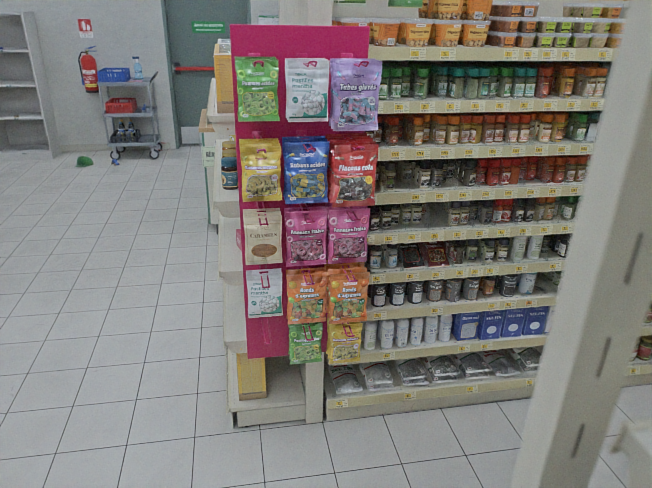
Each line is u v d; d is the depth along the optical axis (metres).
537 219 2.275
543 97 2.034
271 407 2.430
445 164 2.181
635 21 0.367
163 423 2.462
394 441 2.388
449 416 2.540
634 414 2.577
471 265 2.514
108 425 2.444
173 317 3.287
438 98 1.977
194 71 6.836
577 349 0.453
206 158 4.137
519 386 2.605
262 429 2.440
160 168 6.187
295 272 1.921
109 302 3.434
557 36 1.947
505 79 1.986
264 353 2.198
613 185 0.397
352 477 2.202
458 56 1.858
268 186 1.688
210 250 4.179
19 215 4.772
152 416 2.502
